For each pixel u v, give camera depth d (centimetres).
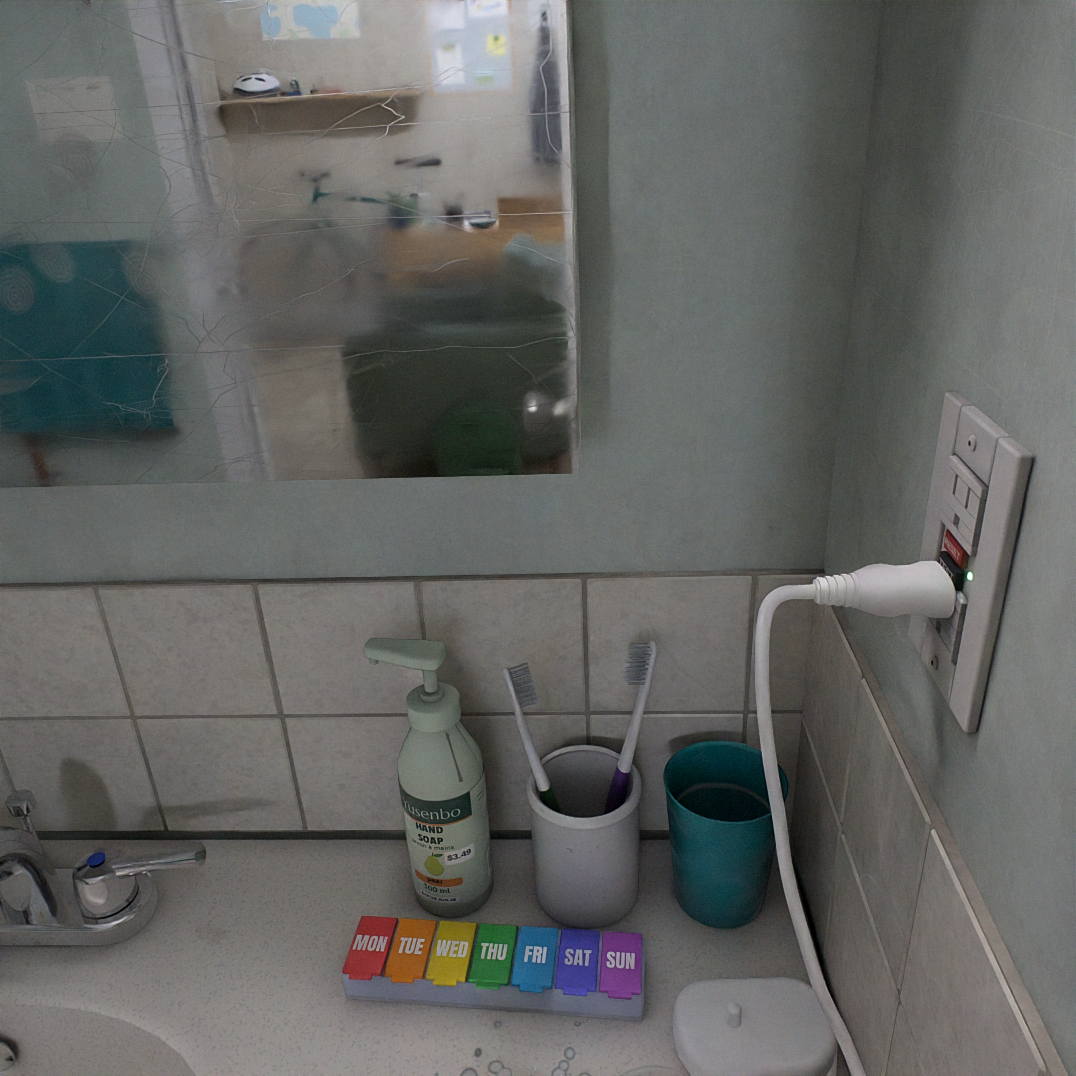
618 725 64.1
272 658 63.1
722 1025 52.2
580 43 46.4
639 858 66.4
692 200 49.4
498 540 59.0
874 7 45.1
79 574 61.6
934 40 38.3
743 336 52.5
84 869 61.3
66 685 64.9
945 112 37.3
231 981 58.8
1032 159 30.1
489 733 65.0
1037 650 30.4
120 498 59.0
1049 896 30.0
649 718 63.7
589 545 58.8
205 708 65.2
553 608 60.2
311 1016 56.3
